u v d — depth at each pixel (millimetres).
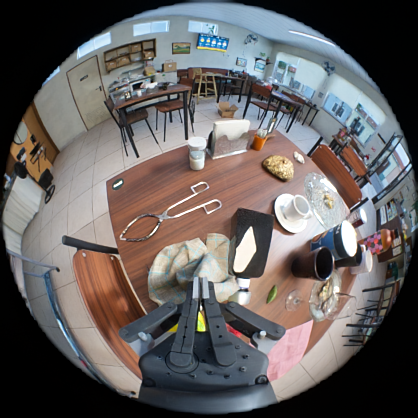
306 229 290
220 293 151
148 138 1583
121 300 203
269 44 1352
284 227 274
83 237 874
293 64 1580
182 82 1118
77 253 161
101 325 101
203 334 60
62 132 1302
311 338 135
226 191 322
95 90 1205
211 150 374
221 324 65
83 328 394
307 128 2599
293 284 223
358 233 295
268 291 218
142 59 1126
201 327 135
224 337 53
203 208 296
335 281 215
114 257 286
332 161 444
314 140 2239
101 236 916
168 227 270
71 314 418
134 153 1422
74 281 638
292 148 467
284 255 256
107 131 1772
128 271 216
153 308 187
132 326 54
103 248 256
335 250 179
